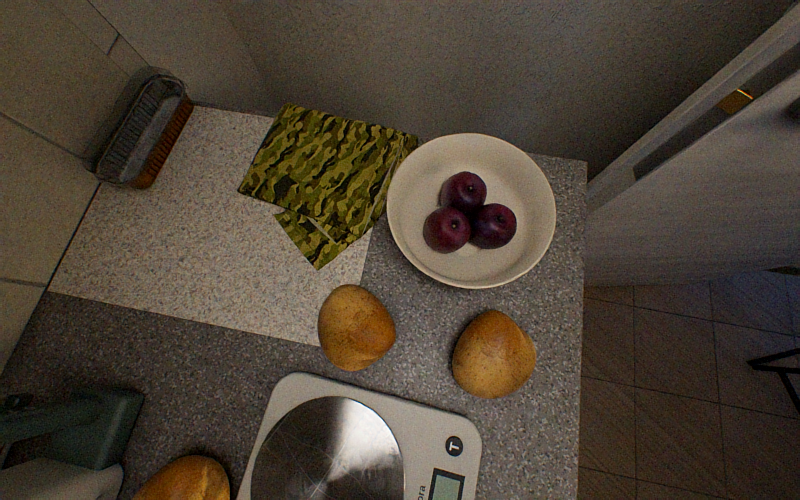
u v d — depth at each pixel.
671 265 0.886
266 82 0.711
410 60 0.581
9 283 0.323
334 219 0.368
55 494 0.247
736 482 1.065
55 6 0.326
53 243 0.355
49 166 0.339
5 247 0.315
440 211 0.316
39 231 0.341
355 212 0.368
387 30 0.533
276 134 0.397
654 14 0.434
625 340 1.199
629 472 1.077
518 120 0.675
